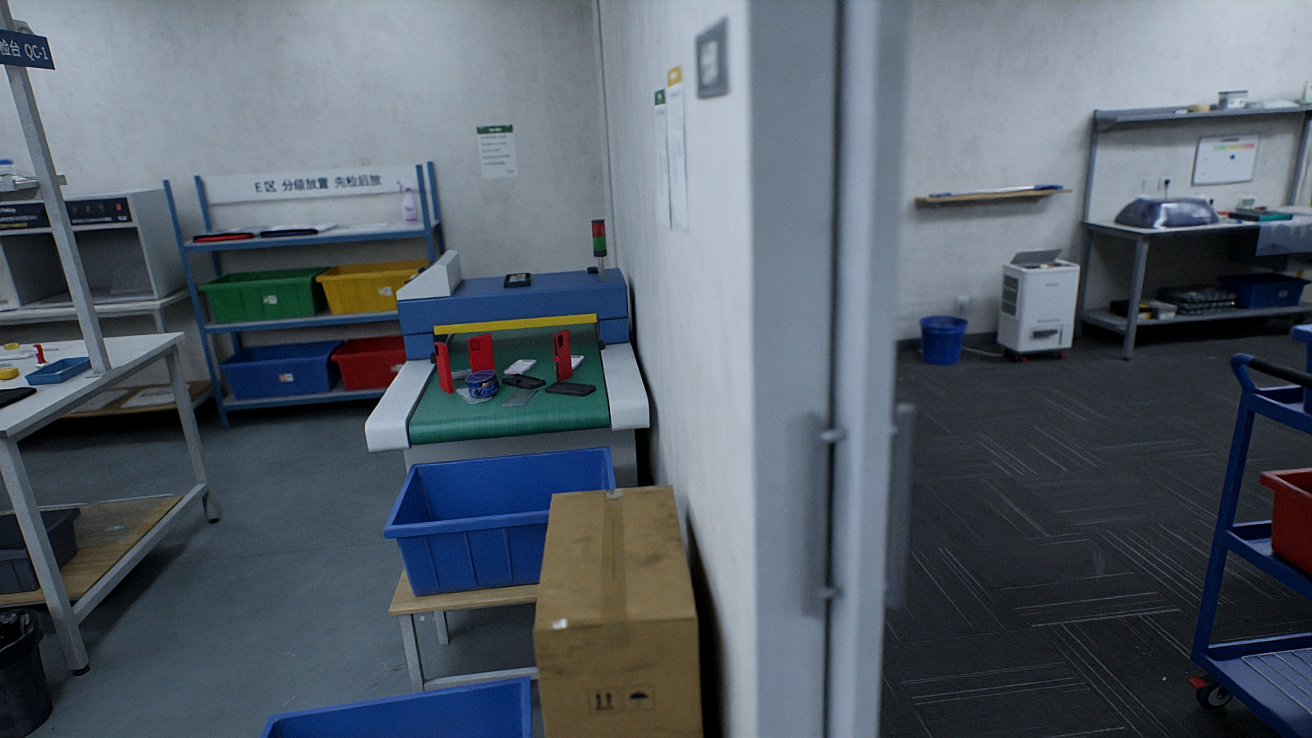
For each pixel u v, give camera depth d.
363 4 4.296
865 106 0.859
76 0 4.146
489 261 4.796
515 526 2.022
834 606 1.134
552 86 4.528
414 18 4.344
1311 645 2.095
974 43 4.707
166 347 3.067
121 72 4.272
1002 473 3.454
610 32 3.105
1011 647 2.353
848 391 0.995
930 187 4.949
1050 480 3.366
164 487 3.805
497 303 2.912
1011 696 2.160
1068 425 3.919
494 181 4.655
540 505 2.397
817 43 0.899
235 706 2.294
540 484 2.382
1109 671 2.232
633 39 2.212
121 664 2.511
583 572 1.528
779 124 0.922
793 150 0.933
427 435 2.369
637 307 2.921
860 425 0.961
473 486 2.362
